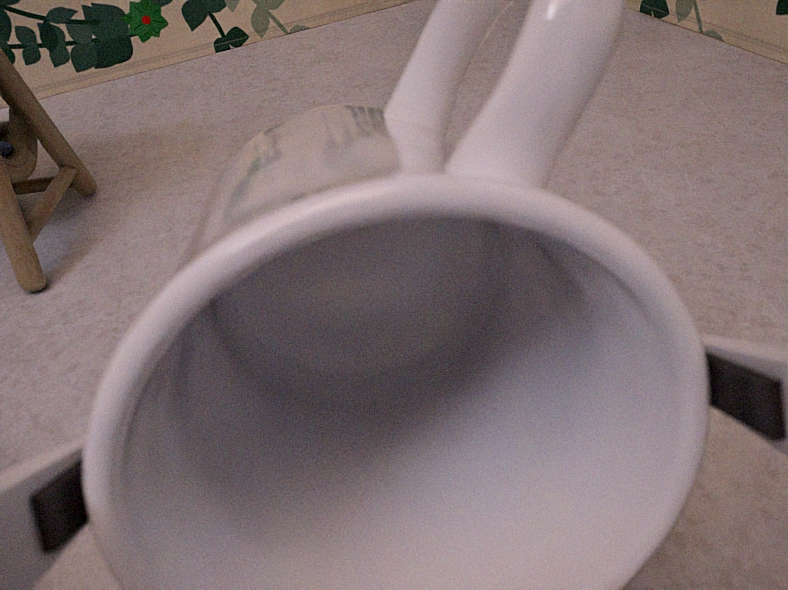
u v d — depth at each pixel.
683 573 0.186
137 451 0.087
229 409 0.138
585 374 0.117
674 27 0.489
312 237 0.072
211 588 0.101
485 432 0.145
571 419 0.122
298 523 0.126
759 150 0.349
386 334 0.177
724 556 0.188
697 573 0.185
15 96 0.316
